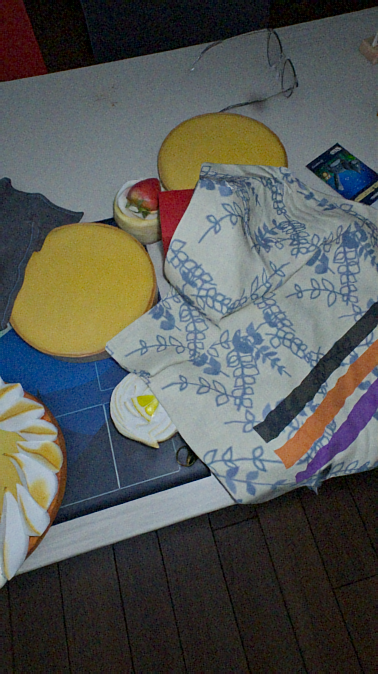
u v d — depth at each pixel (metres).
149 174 0.512
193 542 0.998
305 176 0.509
